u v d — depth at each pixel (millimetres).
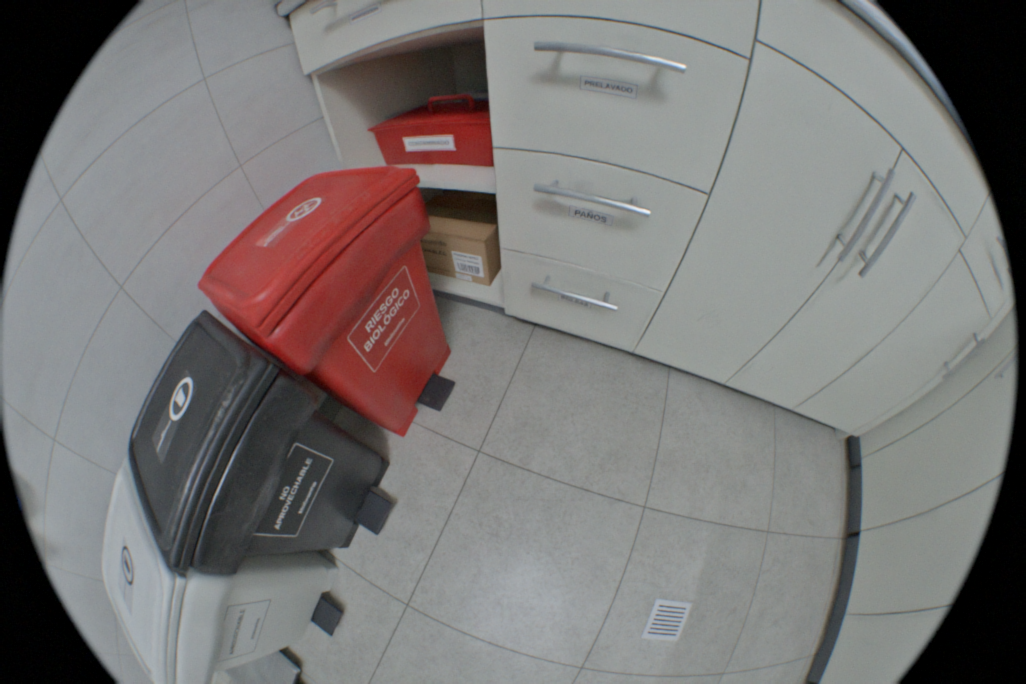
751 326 427
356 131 476
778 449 560
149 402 203
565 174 373
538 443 637
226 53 125
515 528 538
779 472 525
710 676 265
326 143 447
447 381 686
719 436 607
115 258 127
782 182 219
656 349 603
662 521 518
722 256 360
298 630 315
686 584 428
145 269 192
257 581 240
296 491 324
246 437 224
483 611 440
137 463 152
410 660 364
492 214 691
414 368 593
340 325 335
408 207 377
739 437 598
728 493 526
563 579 472
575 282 548
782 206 244
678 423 638
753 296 380
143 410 192
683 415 648
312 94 343
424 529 539
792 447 554
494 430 658
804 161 177
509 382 723
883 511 226
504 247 544
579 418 664
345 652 353
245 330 268
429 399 662
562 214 435
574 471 598
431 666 359
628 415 660
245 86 206
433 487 590
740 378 545
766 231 286
